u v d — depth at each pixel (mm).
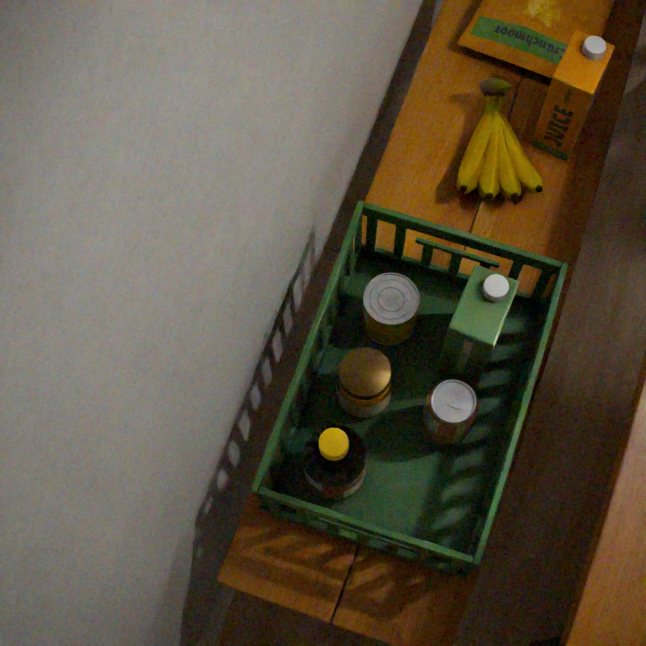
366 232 1388
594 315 1901
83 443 761
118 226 686
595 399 1845
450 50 1583
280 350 1471
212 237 925
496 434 1363
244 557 1325
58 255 605
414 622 1289
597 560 1017
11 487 647
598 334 1887
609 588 1007
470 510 1329
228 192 926
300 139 1141
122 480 896
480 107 1546
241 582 1313
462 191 1438
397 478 1347
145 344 834
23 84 490
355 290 1440
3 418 601
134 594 1079
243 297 1128
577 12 1536
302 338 1632
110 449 833
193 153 790
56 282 615
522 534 1765
